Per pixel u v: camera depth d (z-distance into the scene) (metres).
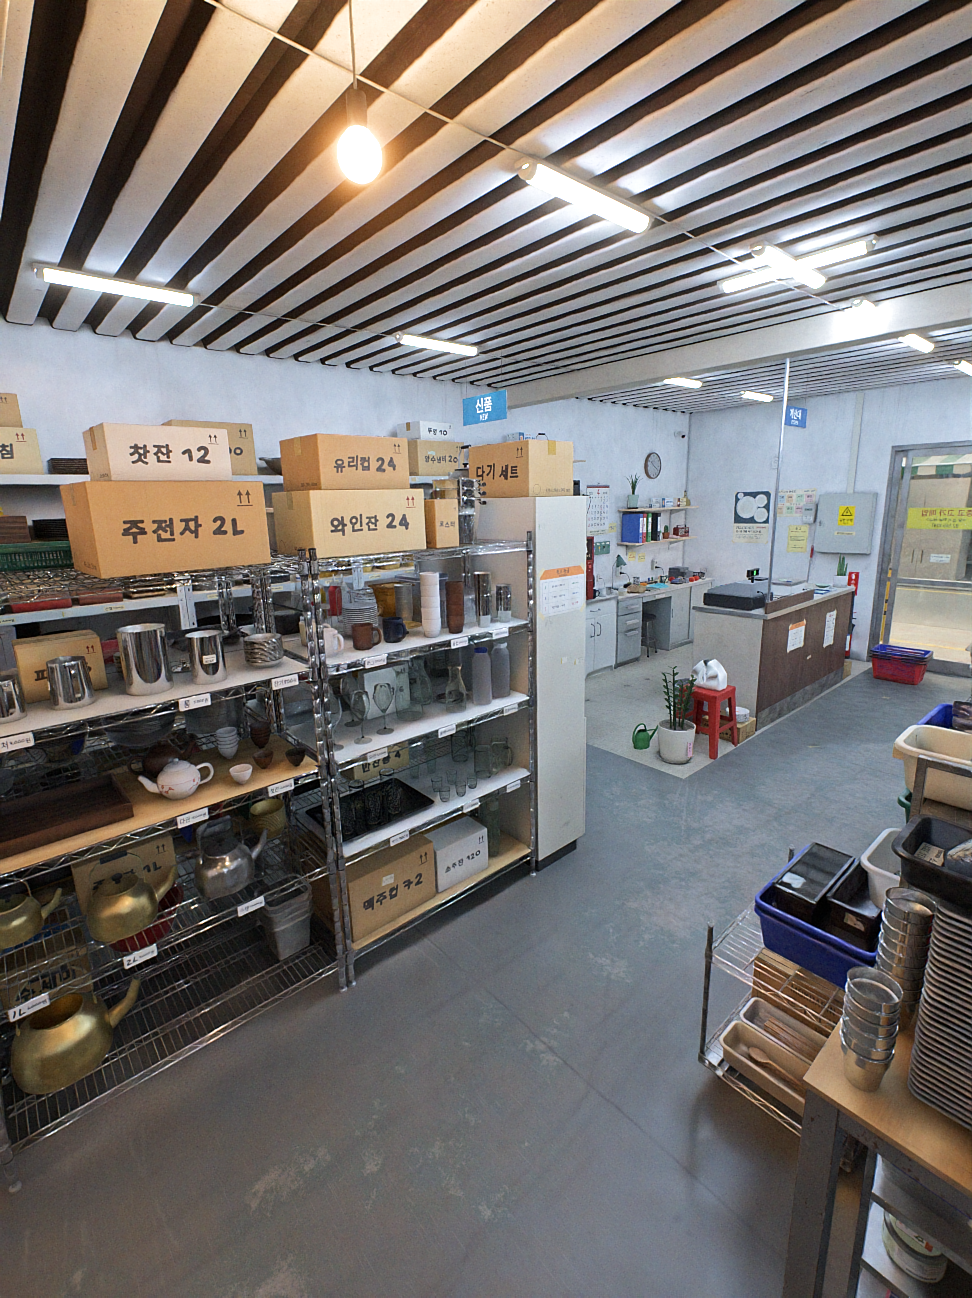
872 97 1.500
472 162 1.764
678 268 2.571
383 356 4.001
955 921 0.852
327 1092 1.857
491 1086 1.863
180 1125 1.770
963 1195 0.834
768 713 4.621
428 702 2.644
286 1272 1.425
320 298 2.915
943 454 5.547
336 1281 1.407
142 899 1.798
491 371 4.578
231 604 2.591
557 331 3.557
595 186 1.850
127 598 3.356
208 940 2.520
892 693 5.319
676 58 1.329
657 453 6.993
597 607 5.864
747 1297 1.360
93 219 2.103
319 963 2.378
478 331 3.509
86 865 1.851
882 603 6.156
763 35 1.314
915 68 1.426
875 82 1.485
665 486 7.204
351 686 2.499
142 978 2.165
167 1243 1.488
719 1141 1.688
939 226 2.224
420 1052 1.984
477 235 2.197
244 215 2.079
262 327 3.440
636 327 3.465
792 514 6.608
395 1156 1.671
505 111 1.495
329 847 2.098
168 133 1.548
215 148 1.704
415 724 2.389
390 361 4.217
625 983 2.242
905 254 2.483
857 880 1.773
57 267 2.379
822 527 6.286
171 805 1.793
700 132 1.638
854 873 1.745
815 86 1.434
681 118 1.542
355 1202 1.564
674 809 3.465
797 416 4.796
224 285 2.769
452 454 4.559
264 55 1.355
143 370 3.495
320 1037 2.049
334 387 4.277
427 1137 1.719
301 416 4.151
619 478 6.593
